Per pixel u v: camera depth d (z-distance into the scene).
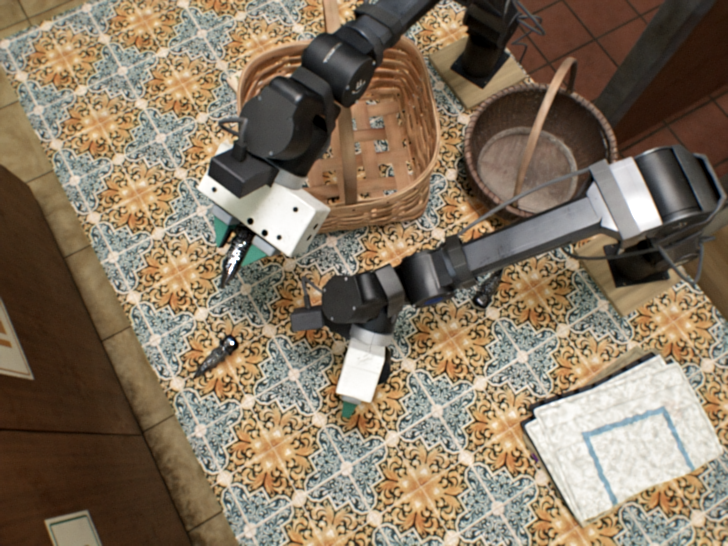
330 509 0.870
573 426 0.882
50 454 1.050
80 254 1.789
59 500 0.998
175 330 0.948
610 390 0.899
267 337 0.946
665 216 0.585
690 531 0.867
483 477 0.886
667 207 0.583
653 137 1.934
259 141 0.535
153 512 1.353
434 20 1.138
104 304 1.742
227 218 0.635
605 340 0.951
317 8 1.144
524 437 0.894
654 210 0.584
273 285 0.973
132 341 1.710
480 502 0.875
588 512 0.841
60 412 1.172
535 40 2.045
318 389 0.922
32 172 1.870
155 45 1.113
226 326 0.951
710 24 1.168
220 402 0.915
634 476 0.857
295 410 0.912
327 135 0.599
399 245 0.997
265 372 0.929
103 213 1.008
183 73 1.095
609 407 0.892
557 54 2.028
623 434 0.880
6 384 1.033
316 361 0.936
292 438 0.900
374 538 0.859
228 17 1.135
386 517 0.867
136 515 1.258
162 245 0.992
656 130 1.942
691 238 0.755
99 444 1.267
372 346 0.709
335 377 0.928
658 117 1.653
